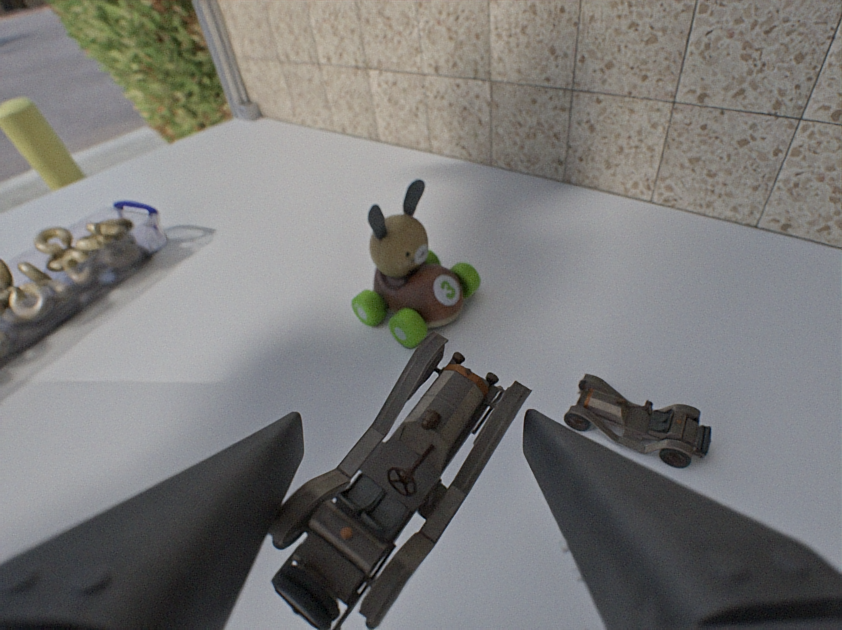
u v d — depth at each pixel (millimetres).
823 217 405
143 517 73
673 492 81
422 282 363
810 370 314
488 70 533
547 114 519
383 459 128
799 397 299
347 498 115
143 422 342
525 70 505
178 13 1365
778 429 284
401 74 617
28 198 2975
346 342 385
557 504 102
